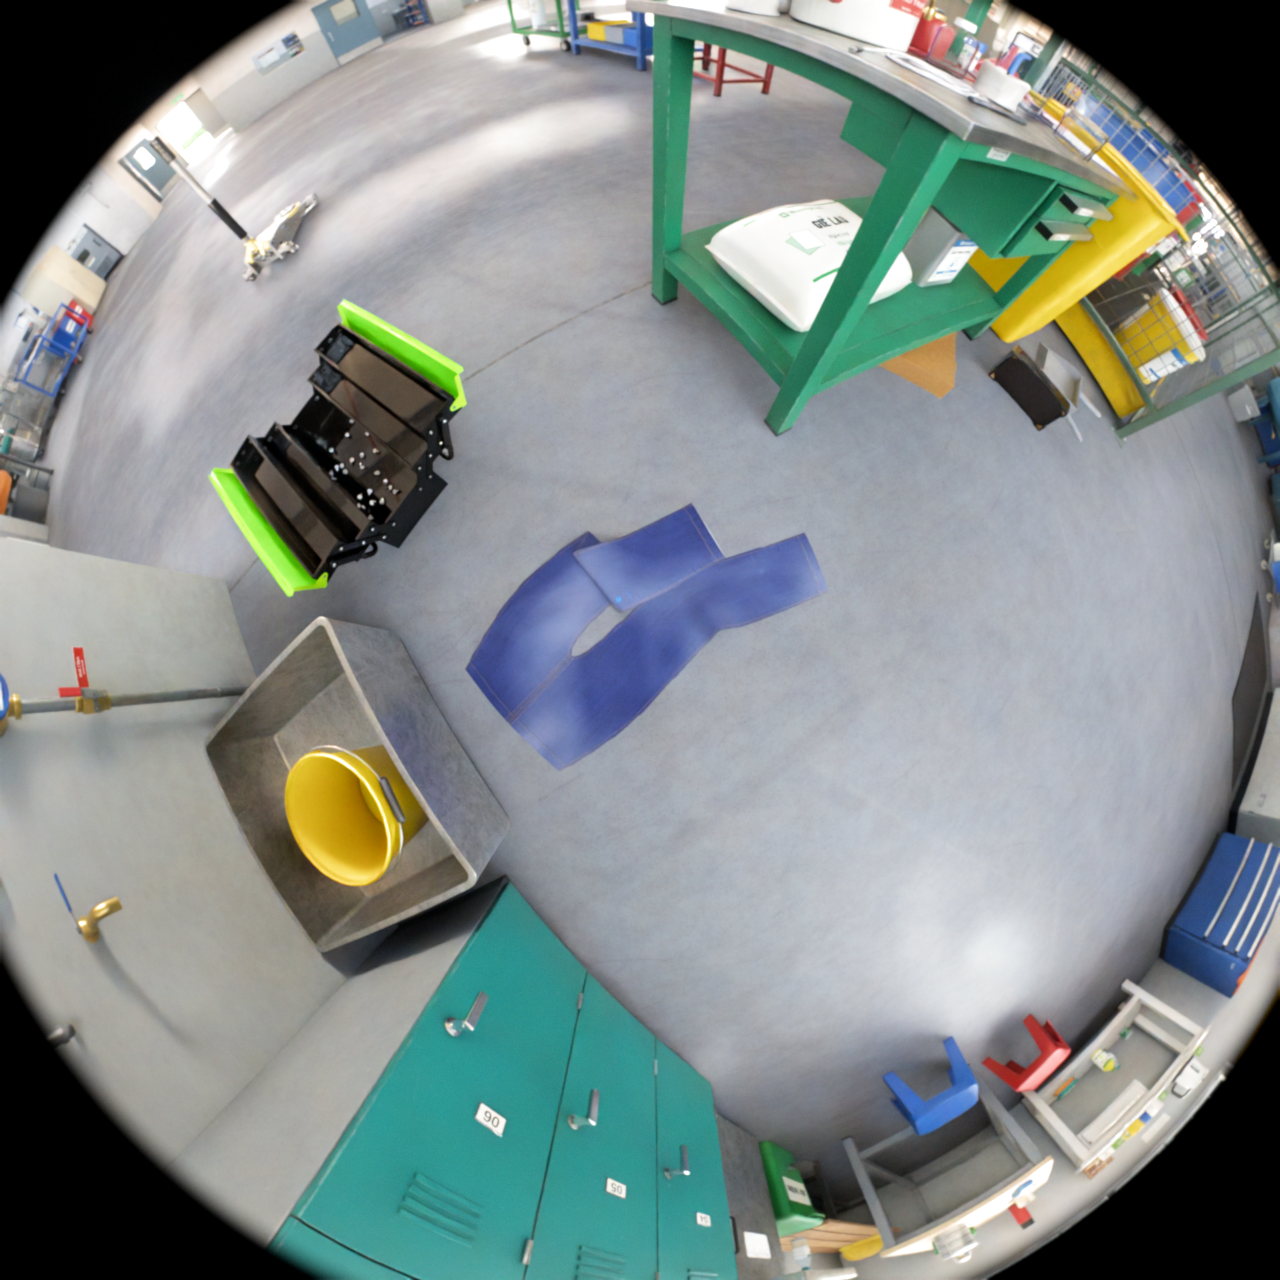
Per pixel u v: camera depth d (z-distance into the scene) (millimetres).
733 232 668
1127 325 702
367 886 889
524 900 869
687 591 956
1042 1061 656
